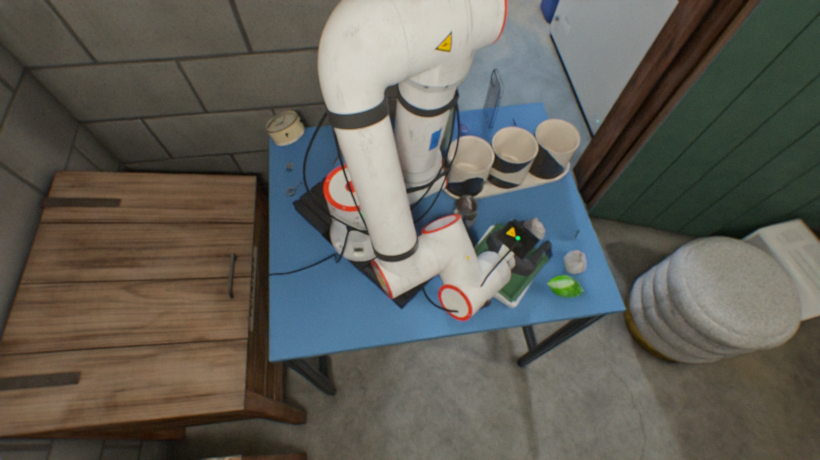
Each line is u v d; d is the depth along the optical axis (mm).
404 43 468
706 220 1885
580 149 2267
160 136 1371
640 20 1802
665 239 2018
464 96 2445
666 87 1468
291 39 1109
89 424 895
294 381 1715
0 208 987
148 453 1463
